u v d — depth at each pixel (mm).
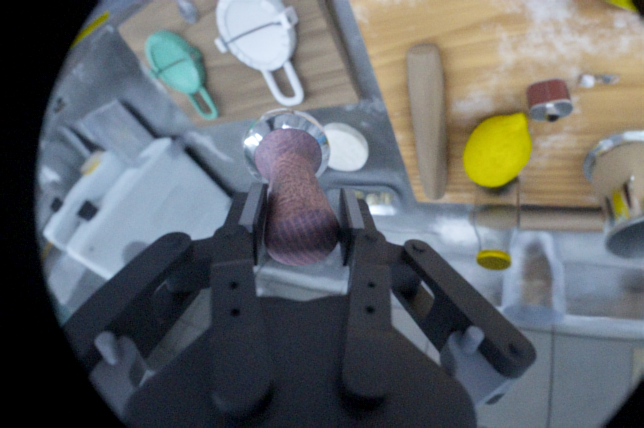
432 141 358
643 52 228
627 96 269
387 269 92
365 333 68
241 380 53
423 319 106
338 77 381
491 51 286
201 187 711
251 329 66
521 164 312
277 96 415
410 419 59
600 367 466
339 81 385
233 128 567
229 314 68
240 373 54
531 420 458
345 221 129
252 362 57
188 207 678
